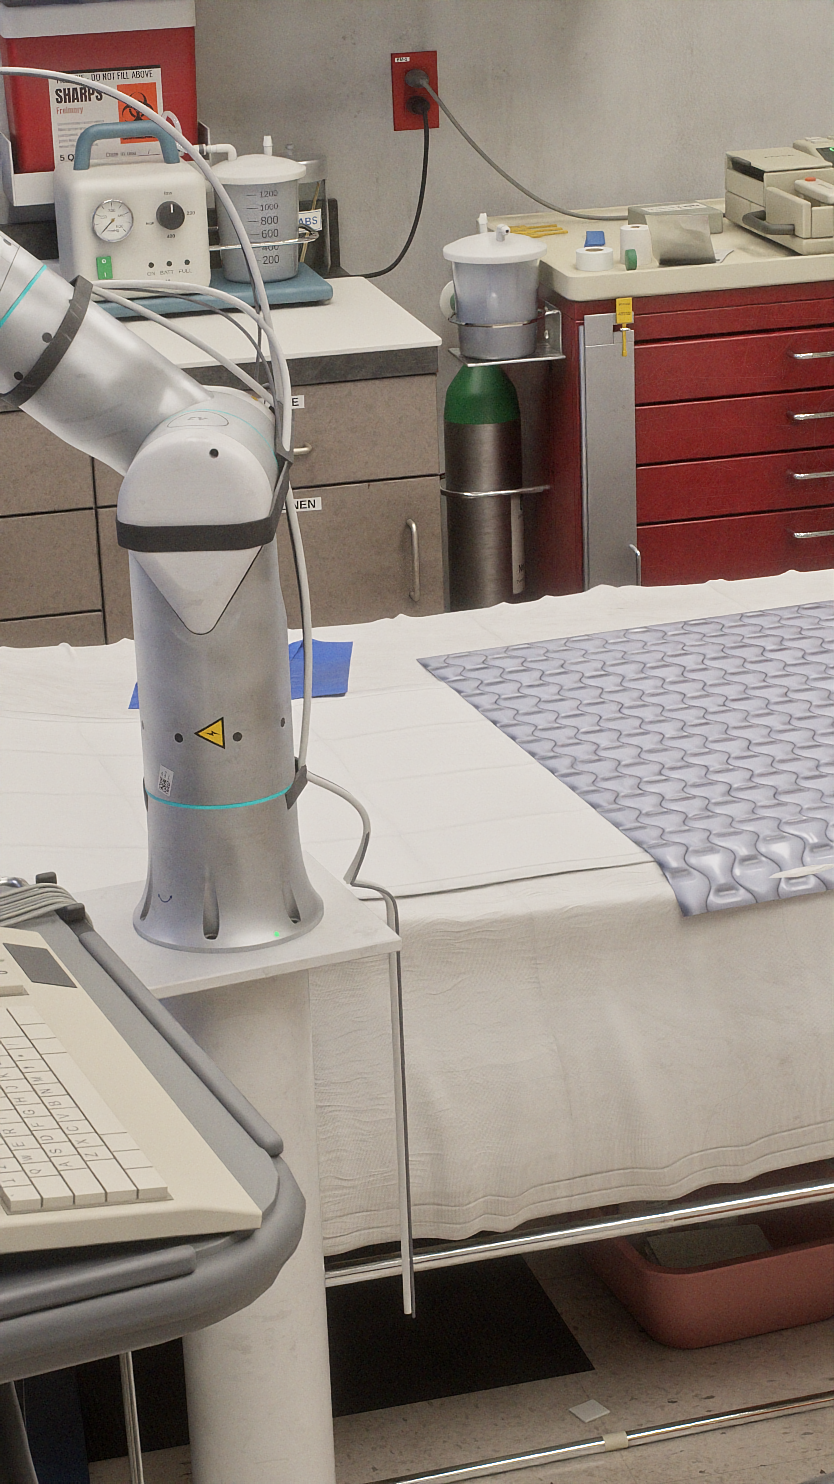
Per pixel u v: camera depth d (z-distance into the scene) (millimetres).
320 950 2454
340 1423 3195
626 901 2797
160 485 2334
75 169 4183
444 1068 2764
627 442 4167
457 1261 2827
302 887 2500
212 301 4191
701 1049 2821
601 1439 3120
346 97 4500
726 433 4205
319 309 4214
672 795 3000
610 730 3191
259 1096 2521
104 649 3522
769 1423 3163
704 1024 2823
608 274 4096
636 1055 2799
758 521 4259
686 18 4584
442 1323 3370
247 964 2433
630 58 4583
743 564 4275
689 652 3425
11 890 2261
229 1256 1755
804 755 3094
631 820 2940
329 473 4033
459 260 4105
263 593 2391
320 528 4054
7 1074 1881
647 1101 2800
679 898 2807
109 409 2410
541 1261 3503
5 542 3959
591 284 4095
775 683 3315
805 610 3574
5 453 3921
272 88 4470
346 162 4531
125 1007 2070
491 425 4339
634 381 4141
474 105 4550
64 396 2403
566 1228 2853
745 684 3316
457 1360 3295
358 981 2752
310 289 4219
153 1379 3282
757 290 4162
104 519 3980
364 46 4482
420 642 3525
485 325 4120
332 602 4092
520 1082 2771
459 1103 2763
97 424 2416
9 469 3929
